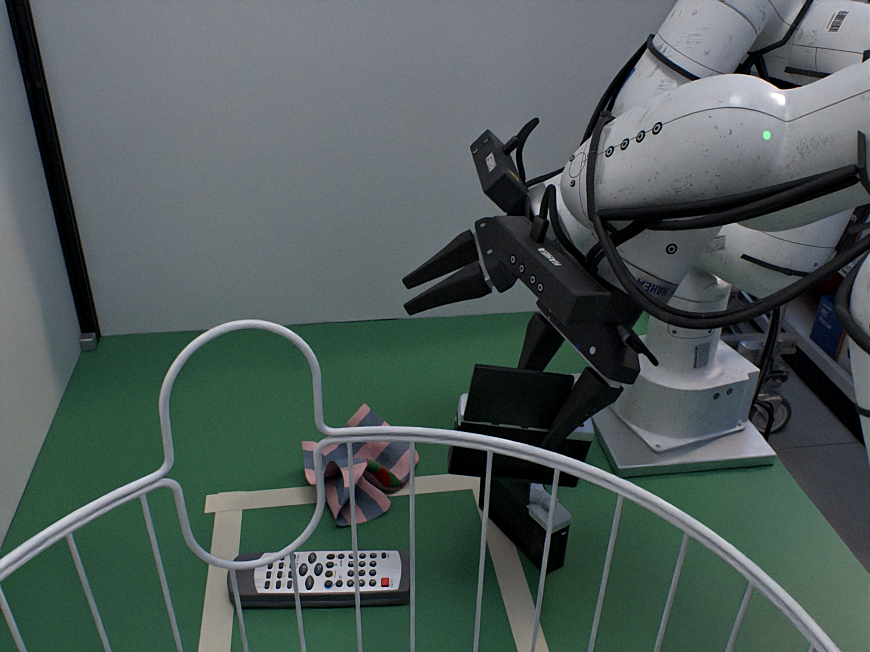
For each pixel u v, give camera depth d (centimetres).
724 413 94.5
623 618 75.1
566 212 74.9
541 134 109.9
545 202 59.0
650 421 94.5
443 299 78.4
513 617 74.9
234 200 108.0
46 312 98.4
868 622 75.4
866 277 37.4
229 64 99.3
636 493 42.3
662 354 92.6
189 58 98.3
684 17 72.7
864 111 43.9
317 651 71.3
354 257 114.8
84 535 82.3
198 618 74.0
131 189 105.2
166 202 106.8
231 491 88.4
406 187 110.8
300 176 107.7
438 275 84.0
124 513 85.1
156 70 98.4
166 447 42.0
